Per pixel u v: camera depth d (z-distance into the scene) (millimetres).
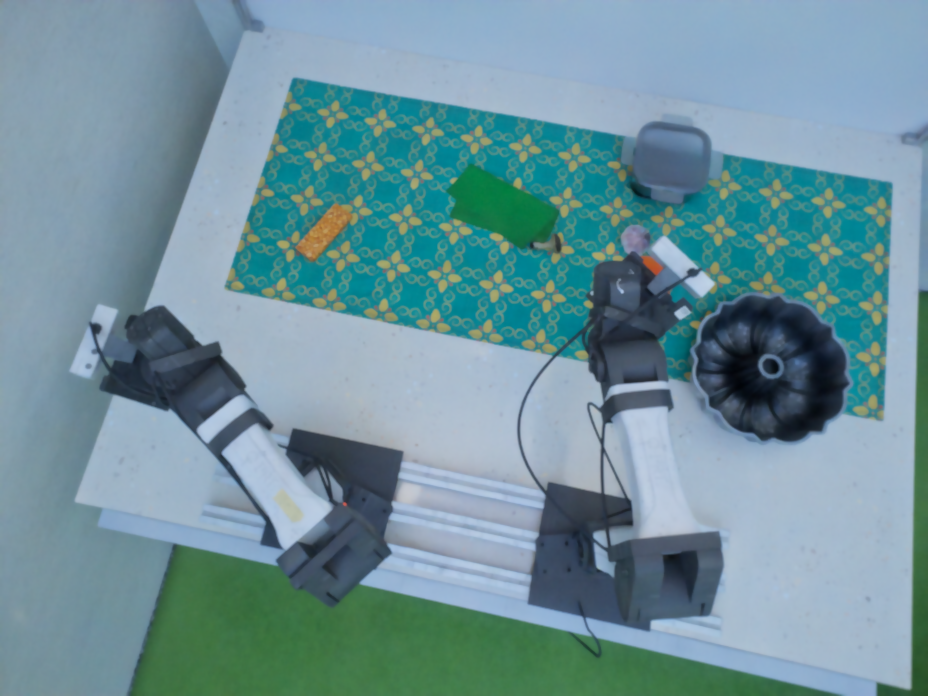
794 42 1233
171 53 1459
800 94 1351
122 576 1666
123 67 1307
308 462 1050
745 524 1190
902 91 1292
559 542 1137
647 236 1305
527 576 1138
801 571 1168
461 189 1372
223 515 1172
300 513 757
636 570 700
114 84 1290
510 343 1283
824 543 1181
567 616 1151
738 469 1216
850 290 1310
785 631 1141
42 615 1377
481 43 1397
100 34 1227
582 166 1388
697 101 1429
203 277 1323
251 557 1180
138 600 1773
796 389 1251
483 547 1180
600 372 816
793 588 1160
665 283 912
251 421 801
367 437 1234
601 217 1356
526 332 1289
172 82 1482
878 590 1159
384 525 1146
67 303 1270
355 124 1417
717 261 1328
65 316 1271
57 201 1194
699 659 1132
